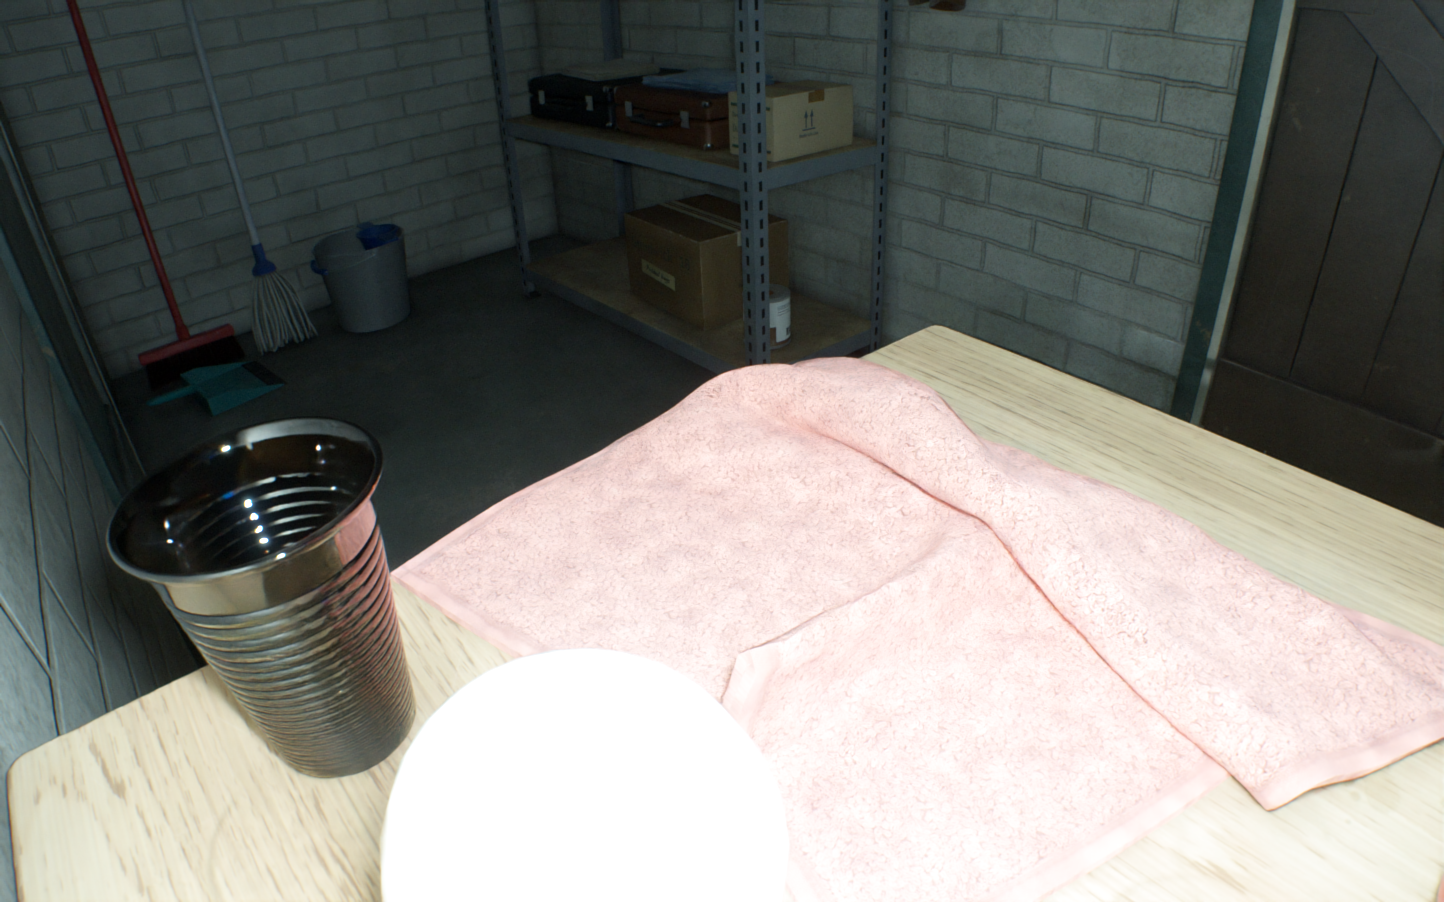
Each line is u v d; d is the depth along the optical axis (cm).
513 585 29.1
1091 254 155.0
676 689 11.5
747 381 37.3
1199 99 127.8
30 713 28.3
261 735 23.7
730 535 30.9
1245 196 127.4
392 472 173.4
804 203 207.9
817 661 22.5
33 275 107.7
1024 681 24.7
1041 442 36.6
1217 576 25.6
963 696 24.3
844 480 32.6
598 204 279.0
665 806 9.8
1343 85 111.4
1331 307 125.3
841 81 183.5
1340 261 121.6
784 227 204.4
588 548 30.7
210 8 200.8
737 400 37.2
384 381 209.7
